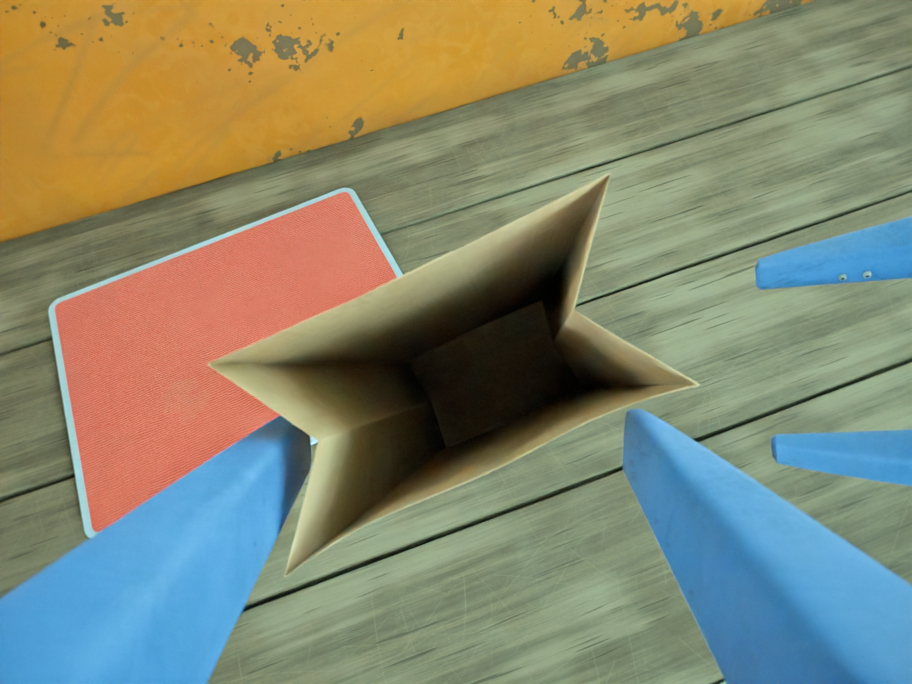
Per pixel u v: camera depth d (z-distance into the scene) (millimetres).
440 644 568
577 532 609
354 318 152
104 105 799
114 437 702
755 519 97
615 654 552
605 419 668
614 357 163
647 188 836
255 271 811
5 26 706
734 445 642
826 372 675
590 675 545
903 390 658
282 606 596
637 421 145
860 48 947
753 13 1004
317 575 609
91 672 67
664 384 152
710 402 668
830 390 673
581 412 161
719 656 96
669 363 697
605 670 546
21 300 824
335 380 201
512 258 172
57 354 768
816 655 71
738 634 89
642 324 726
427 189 868
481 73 931
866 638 70
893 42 948
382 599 592
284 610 594
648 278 762
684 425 657
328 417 152
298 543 132
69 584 80
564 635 563
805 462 226
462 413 380
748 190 819
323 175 900
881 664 66
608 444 653
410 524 627
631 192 834
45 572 83
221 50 795
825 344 693
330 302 775
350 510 173
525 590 586
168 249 850
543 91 956
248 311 778
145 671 76
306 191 886
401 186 875
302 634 582
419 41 867
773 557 87
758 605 83
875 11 991
